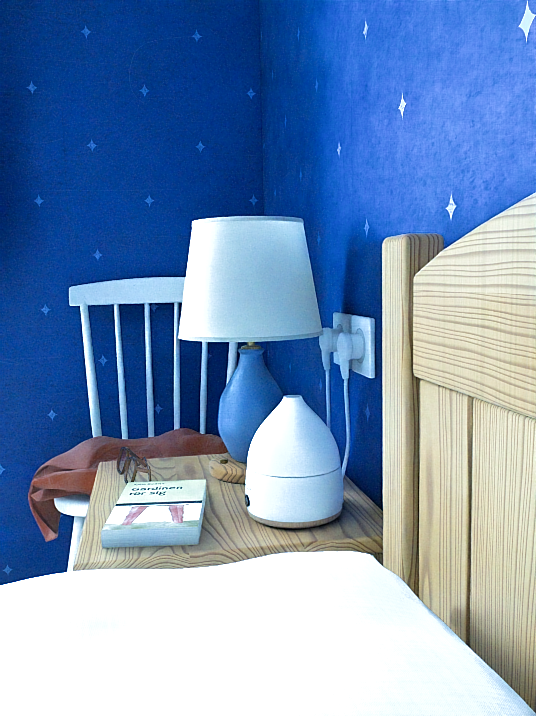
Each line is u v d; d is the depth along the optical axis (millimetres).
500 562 514
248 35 1668
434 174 715
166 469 1066
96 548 756
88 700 338
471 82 627
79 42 1600
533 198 438
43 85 1597
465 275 535
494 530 521
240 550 746
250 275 913
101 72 1617
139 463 1075
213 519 839
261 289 914
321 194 1166
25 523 1704
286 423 806
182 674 364
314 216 1220
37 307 1651
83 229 1650
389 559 715
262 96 1675
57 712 327
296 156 1340
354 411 1032
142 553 739
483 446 532
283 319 922
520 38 544
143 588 462
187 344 1727
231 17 1656
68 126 1617
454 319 557
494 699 357
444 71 681
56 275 1650
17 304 1642
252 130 1696
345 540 767
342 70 1017
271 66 1548
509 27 560
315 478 790
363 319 942
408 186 786
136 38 1622
